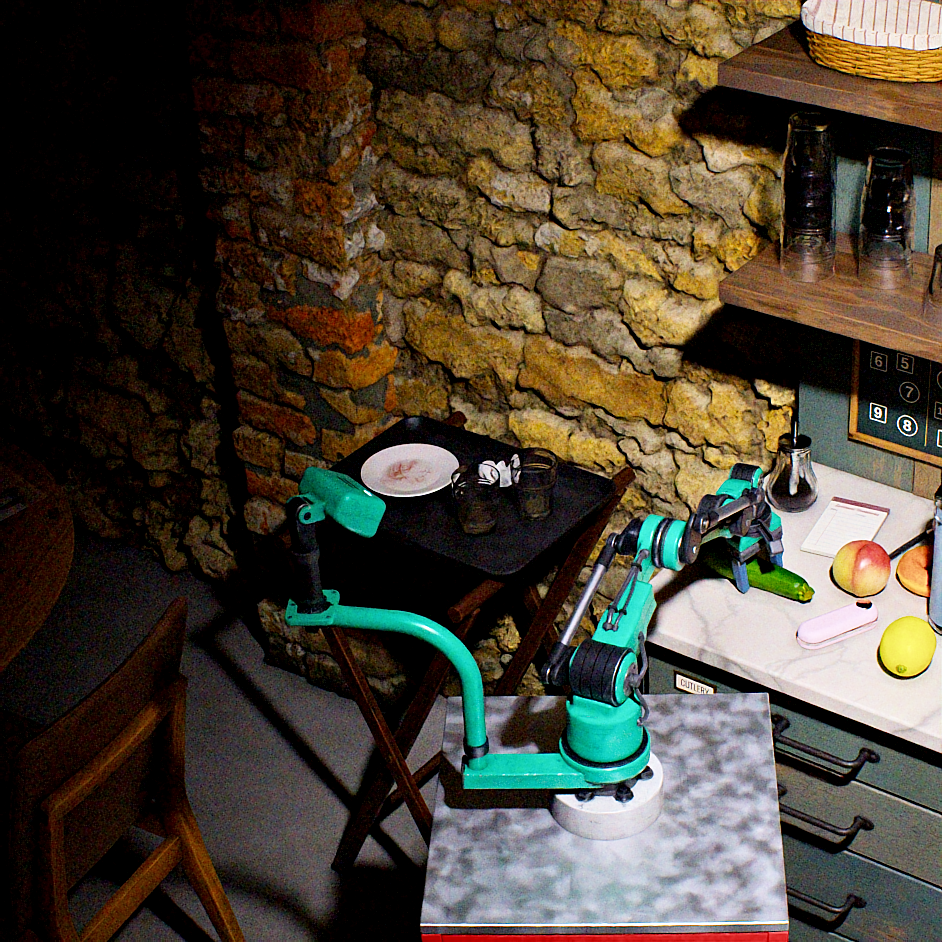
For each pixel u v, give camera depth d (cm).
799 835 269.3
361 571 377.6
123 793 294.6
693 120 291.9
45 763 263.7
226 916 319.6
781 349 301.6
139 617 432.1
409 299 352.6
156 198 382.6
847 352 285.5
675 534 230.7
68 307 421.1
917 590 265.2
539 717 249.4
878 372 282.0
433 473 324.9
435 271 345.1
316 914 346.4
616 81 297.2
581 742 224.7
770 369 305.5
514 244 329.8
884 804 255.8
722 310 307.2
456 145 327.0
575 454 340.0
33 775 262.6
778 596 269.1
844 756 256.6
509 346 338.3
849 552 265.2
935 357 245.9
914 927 262.7
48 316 431.4
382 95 333.1
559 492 318.6
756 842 225.8
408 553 383.6
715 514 233.0
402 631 218.8
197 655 418.2
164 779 305.3
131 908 302.1
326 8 318.2
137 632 427.0
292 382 365.9
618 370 326.7
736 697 250.1
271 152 341.1
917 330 247.9
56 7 383.3
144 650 278.5
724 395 313.9
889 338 249.3
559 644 223.3
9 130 413.3
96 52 381.4
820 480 294.7
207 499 421.0
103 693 270.5
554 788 230.1
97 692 269.7
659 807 230.6
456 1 312.1
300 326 356.3
